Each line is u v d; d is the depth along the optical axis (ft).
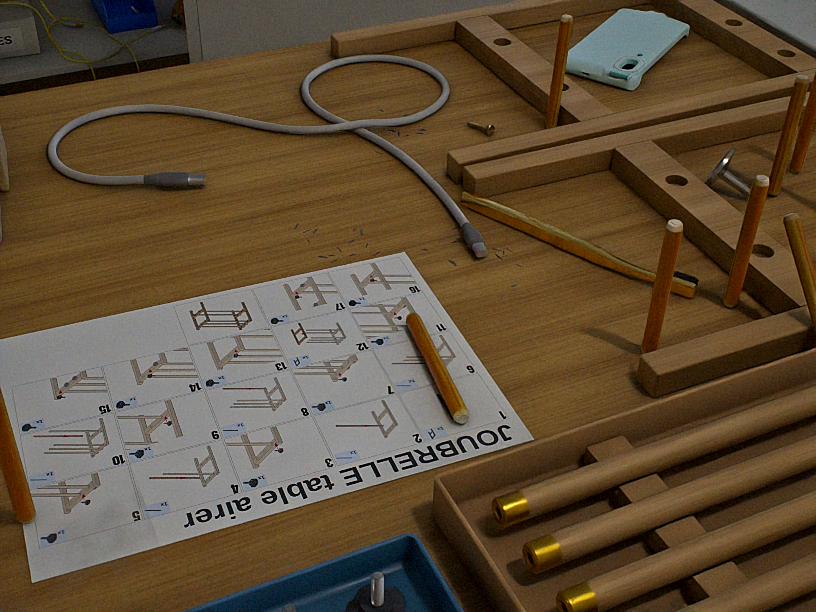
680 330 2.309
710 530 1.862
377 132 2.967
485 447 2.020
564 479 1.848
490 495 1.914
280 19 4.812
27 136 2.912
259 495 1.915
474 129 2.991
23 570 1.779
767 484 1.891
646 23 3.468
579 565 1.797
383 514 1.889
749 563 1.807
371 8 4.730
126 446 2.004
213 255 2.493
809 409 2.019
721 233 2.489
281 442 2.020
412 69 3.280
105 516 1.870
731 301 2.357
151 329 2.274
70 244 2.517
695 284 2.385
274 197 2.695
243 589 1.758
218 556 1.809
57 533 1.839
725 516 1.888
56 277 2.415
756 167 2.857
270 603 1.706
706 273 2.475
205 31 4.891
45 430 2.033
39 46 7.484
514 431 2.055
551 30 3.527
